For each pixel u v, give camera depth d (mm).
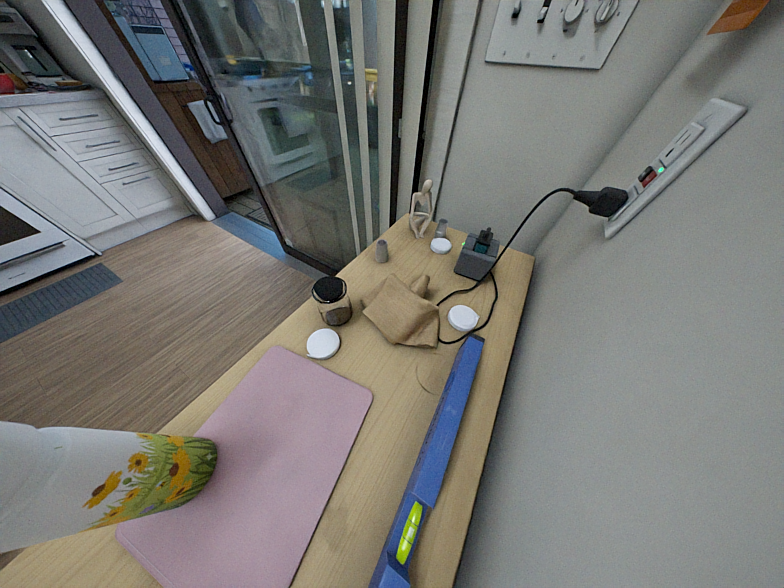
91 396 1038
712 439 89
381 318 335
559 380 204
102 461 136
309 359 307
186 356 1182
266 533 195
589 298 224
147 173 1711
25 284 1464
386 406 271
